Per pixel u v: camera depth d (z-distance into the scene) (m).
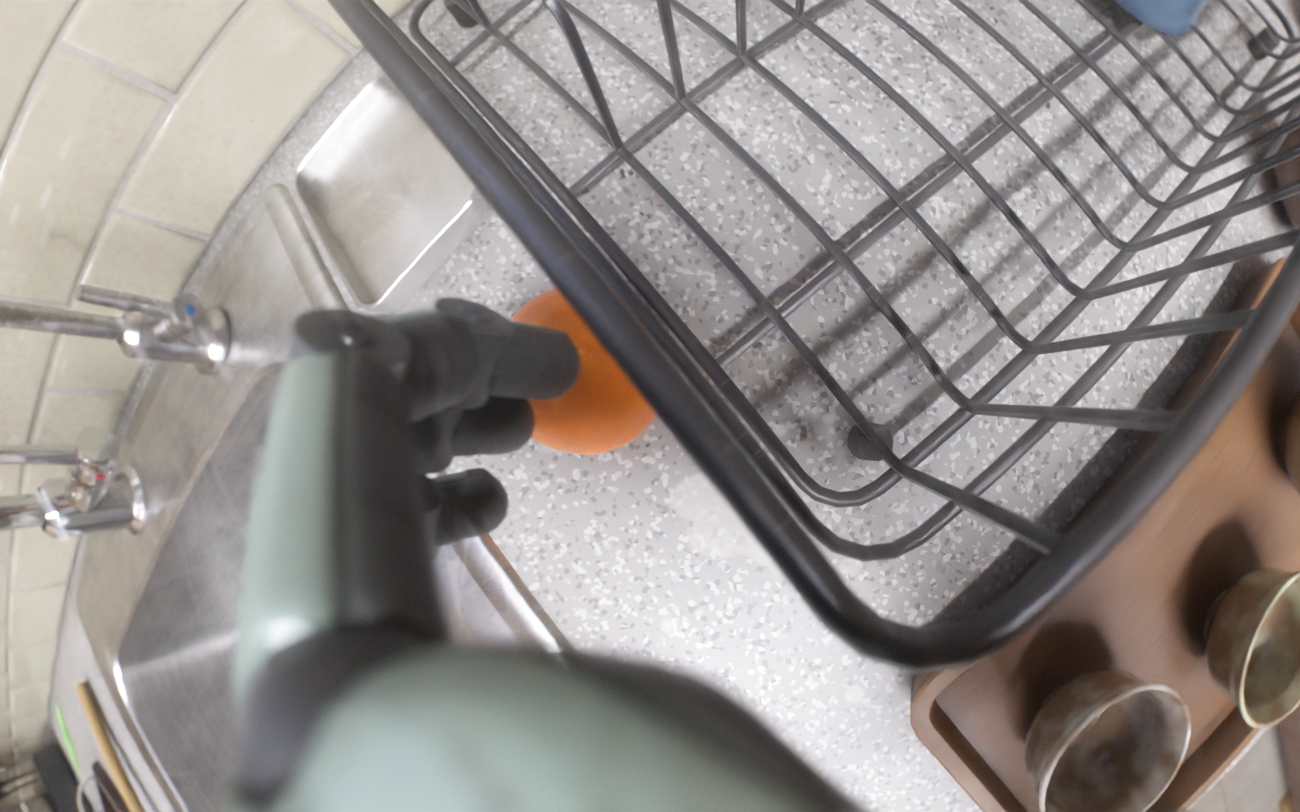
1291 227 0.130
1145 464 0.056
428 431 0.086
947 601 0.175
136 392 0.278
